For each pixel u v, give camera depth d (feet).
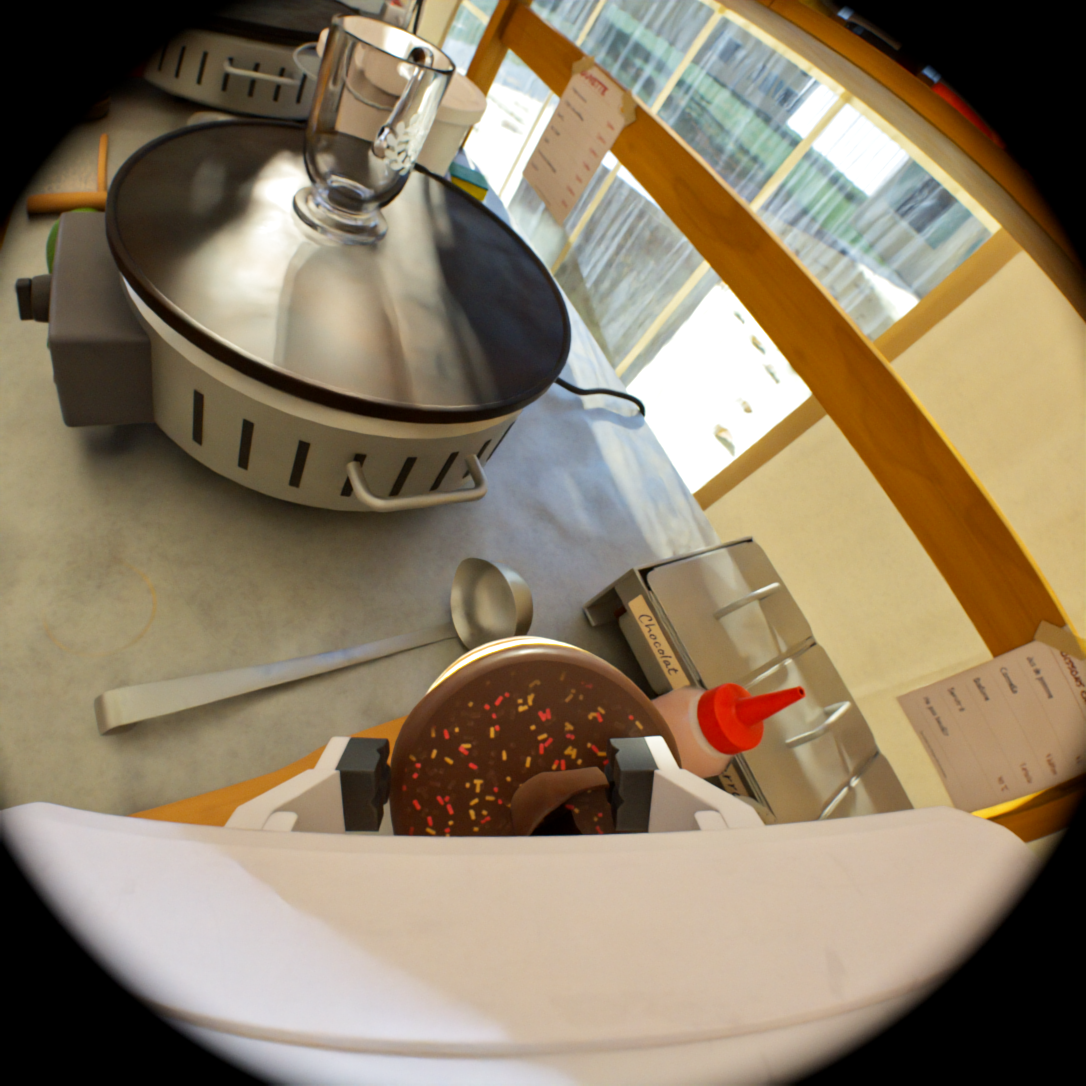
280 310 0.988
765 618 1.562
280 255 1.071
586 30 2.756
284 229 1.123
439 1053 0.180
